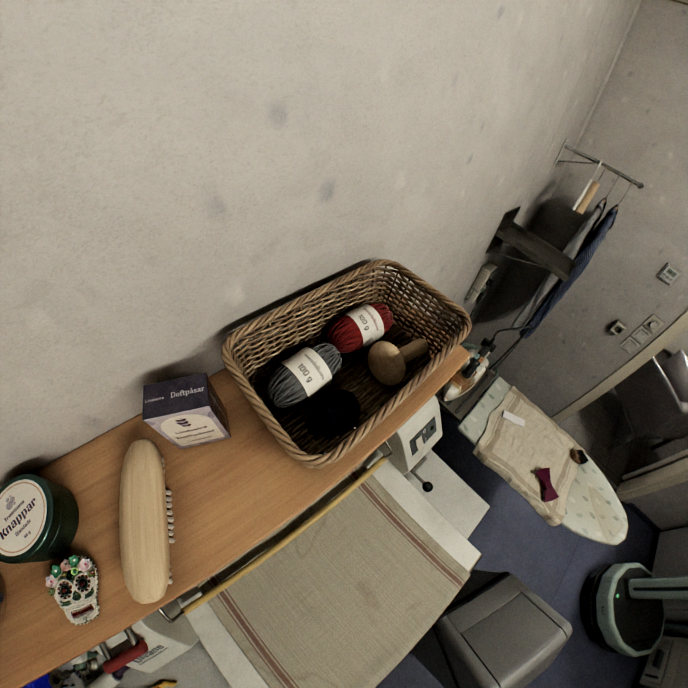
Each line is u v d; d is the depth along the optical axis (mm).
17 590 131
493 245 982
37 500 170
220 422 274
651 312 1032
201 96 161
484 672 417
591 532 650
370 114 272
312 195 298
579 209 828
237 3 130
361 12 183
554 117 647
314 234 341
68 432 236
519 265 1549
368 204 372
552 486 769
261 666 367
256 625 430
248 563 504
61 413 218
